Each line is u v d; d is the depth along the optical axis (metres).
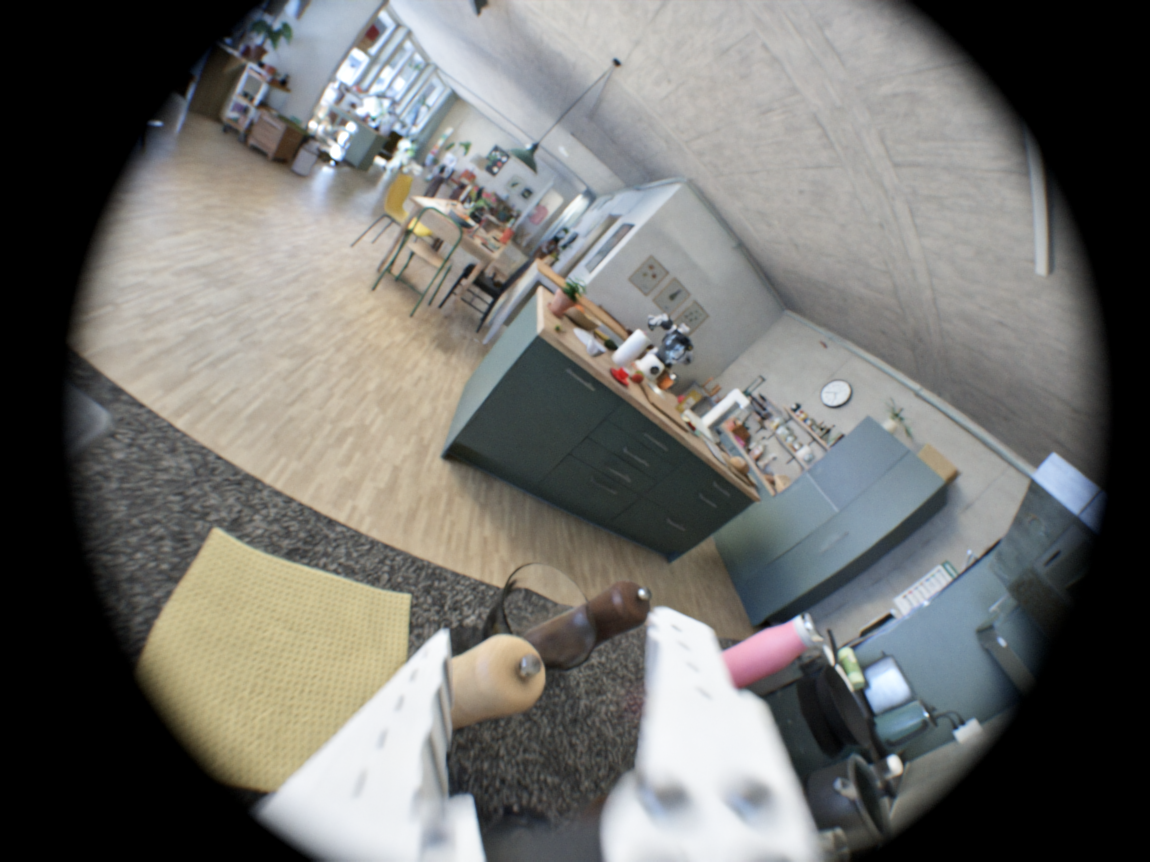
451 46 4.727
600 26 2.059
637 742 0.323
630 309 5.017
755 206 3.285
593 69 2.901
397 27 4.684
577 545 2.016
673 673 0.061
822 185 2.068
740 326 5.387
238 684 0.139
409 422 1.742
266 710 0.141
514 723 0.264
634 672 0.417
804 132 1.730
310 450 1.174
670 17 1.528
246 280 1.397
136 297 0.798
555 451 1.814
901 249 1.848
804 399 4.235
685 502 2.202
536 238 13.505
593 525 2.296
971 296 1.498
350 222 2.899
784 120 1.775
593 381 1.614
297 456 1.109
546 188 9.883
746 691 0.526
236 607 0.173
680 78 2.152
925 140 1.028
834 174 1.851
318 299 1.804
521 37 3.028
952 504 2.226
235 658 0.149
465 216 2.771
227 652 0.147
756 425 4.689
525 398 1.615
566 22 2.254
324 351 1.583
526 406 1.639
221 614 0.161
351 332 1.859
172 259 1.032
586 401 1.669
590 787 0.246
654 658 0.078
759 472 3.593
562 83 3.771
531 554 1.698
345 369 1.626
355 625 0.239
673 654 0.070
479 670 0.155
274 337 1.358
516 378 1.551
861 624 2.372
